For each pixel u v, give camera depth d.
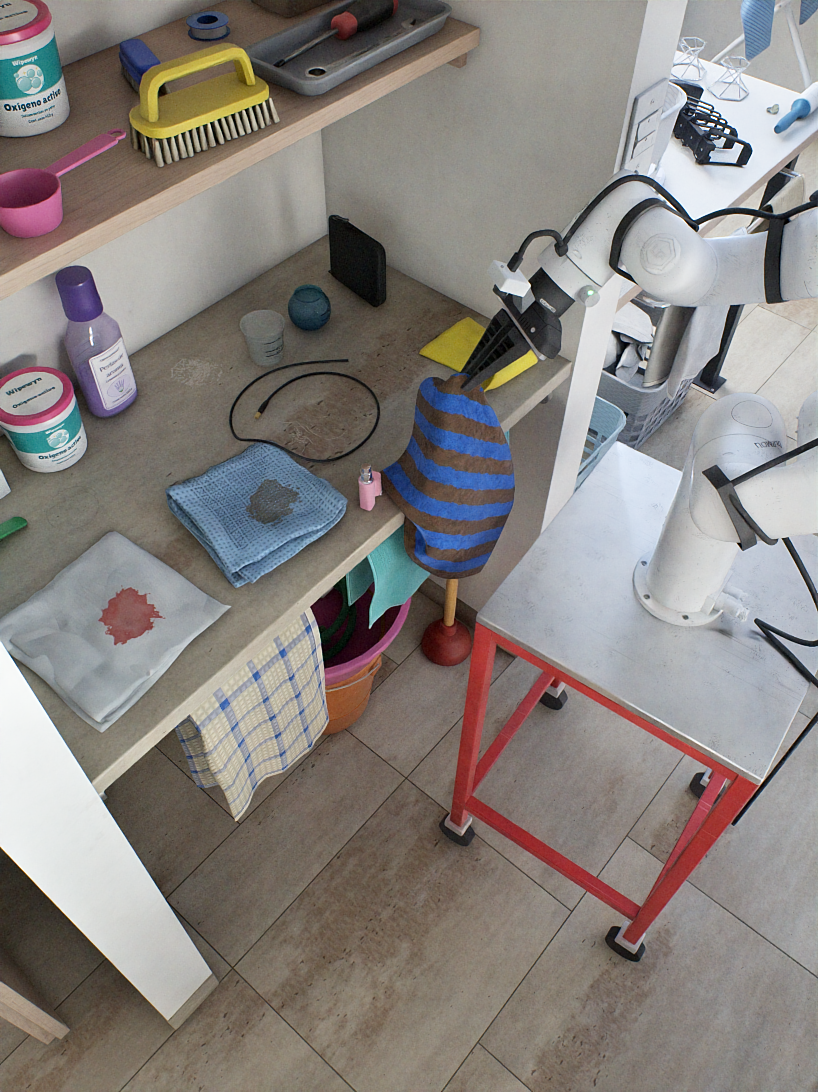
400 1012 1.598
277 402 1.312
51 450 1.185
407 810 1.829
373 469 1.234
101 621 1.067
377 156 1.389
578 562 1.228
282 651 1.168
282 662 1.176
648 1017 1.599
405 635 2.087
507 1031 1.582
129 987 1.616
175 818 1.810
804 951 1.671
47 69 0.913
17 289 0.818
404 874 1.749
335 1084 1.527
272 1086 1.524
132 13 1.084
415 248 1.458
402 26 1.106
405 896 1.723
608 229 0.948
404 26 1.104
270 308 1.447
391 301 1.463
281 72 0.994
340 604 1.822
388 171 1.393
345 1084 1.528
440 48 1.094
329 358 1.374
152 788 1.848
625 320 2.436
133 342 1.366
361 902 1.715
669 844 1.793
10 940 1.661
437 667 2.035
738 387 2.631
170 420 1.286
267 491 1.172
